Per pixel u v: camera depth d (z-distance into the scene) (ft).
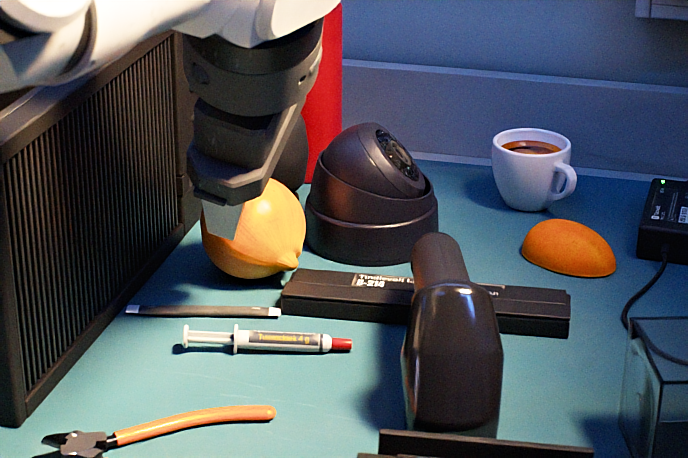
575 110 4.085
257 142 2.920
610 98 4.044
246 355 3.102
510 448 2.669
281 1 2.372
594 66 4.093
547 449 2.660
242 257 3.315
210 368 3.048
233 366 3.057
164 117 3.443
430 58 4.206
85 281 3.082
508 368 3.055
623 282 3.443
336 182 3.485
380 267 3.512
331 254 3.535
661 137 4.055
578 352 3.122
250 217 3.291
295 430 2.824
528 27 4.092
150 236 3.450
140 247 3.386
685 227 3.517
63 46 1.950
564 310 3.183
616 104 4.047
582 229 3.504
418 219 3.517
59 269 2.940
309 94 3.883
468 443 2.675
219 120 2.905
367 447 2.769
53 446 2.763
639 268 3.515
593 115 4.078
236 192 2.996
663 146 4.065
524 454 2.671
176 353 3.108
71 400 2.922
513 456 2.676
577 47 4.082
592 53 4.078
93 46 2.024
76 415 2.869
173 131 3.515
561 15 4.053
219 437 2.798
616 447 2.771
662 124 4.038
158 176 3.459
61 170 2.893
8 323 2.716
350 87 4.227
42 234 2.846
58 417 2.861
